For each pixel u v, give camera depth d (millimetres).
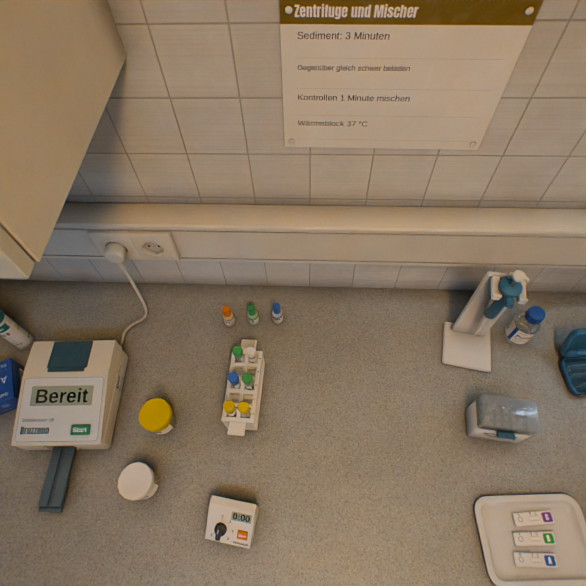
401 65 550
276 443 840
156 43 543
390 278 977
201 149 685
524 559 722
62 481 795
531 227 737
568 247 764
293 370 917
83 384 829
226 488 802
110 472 823
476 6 487
